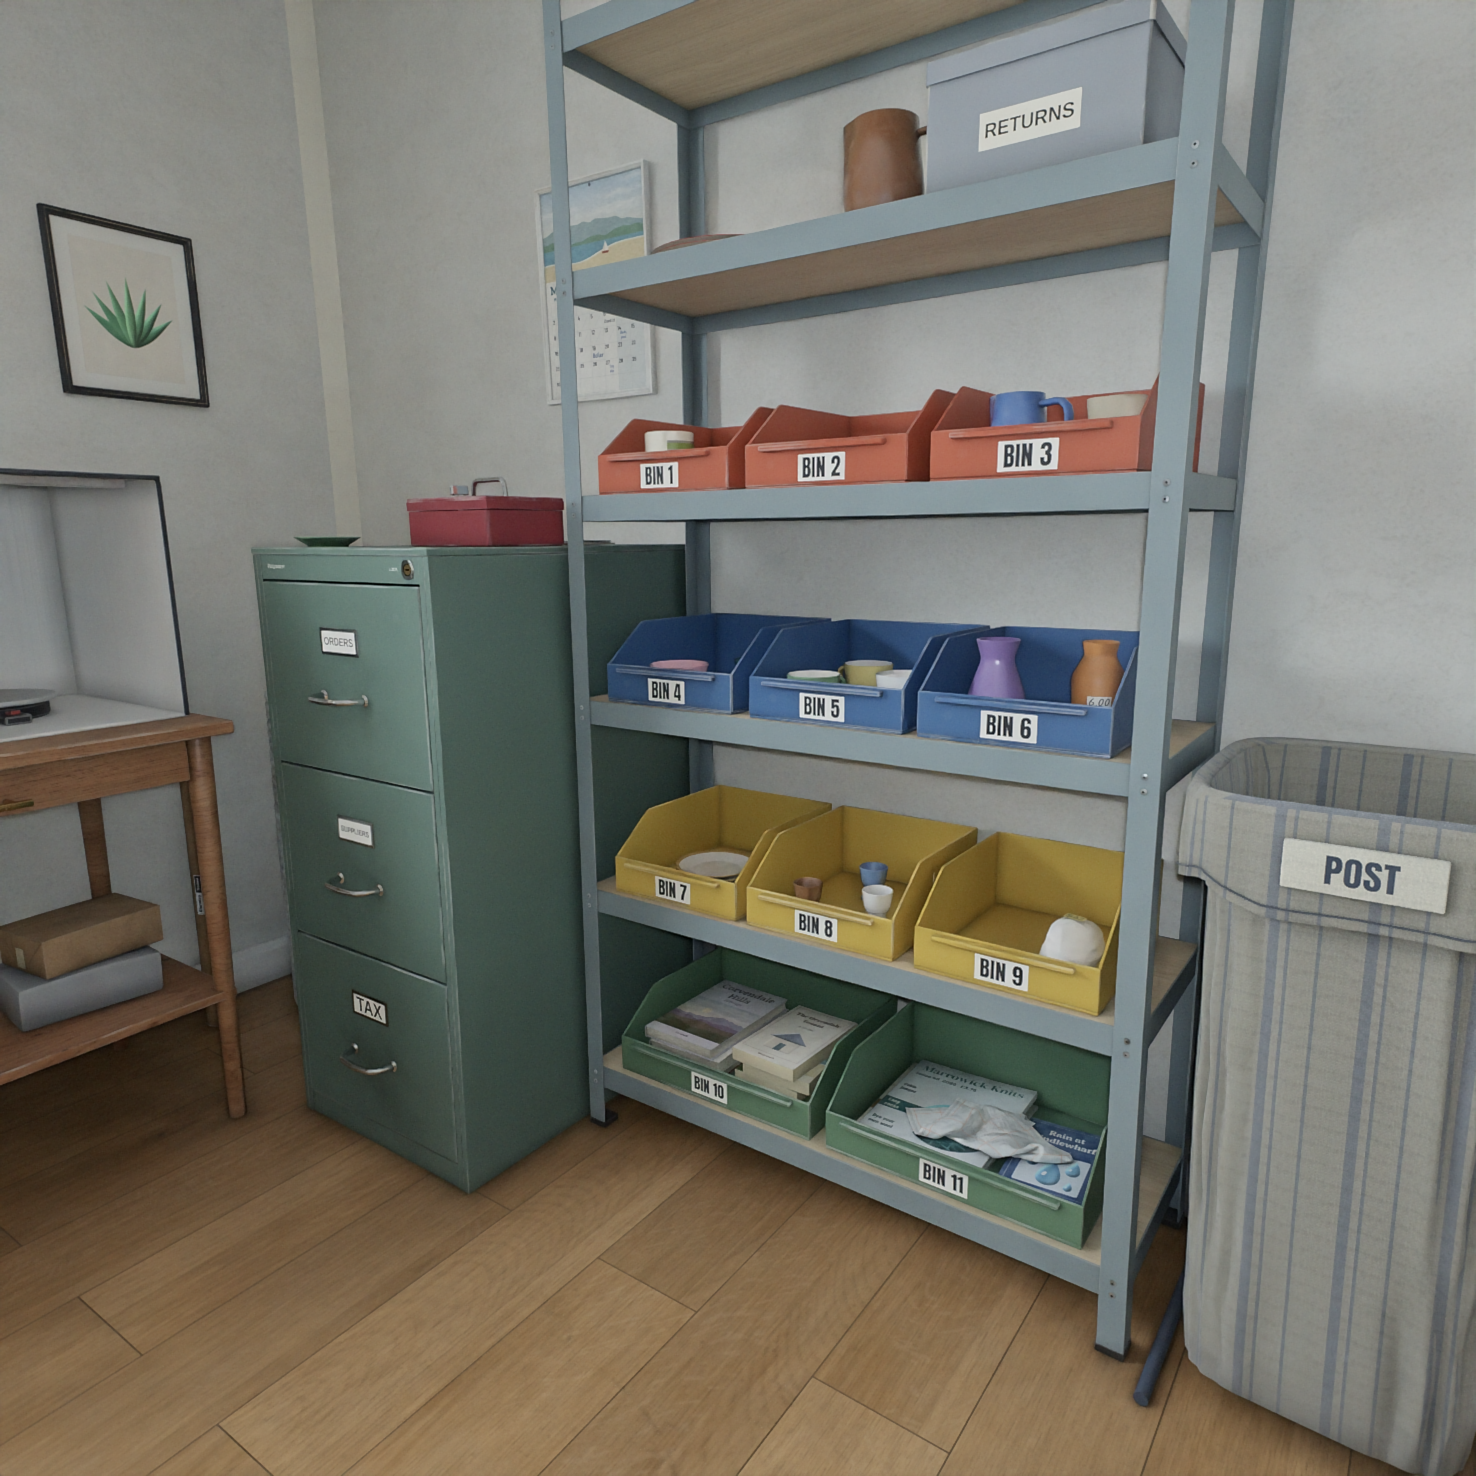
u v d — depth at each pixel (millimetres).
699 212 1845
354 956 1784
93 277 2063
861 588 1804
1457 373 1279
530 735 1700
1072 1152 1554
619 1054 1908
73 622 2042
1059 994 1341
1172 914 1584
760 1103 1677
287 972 2560
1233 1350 1237
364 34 2301
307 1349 1391
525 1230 1613
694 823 1955
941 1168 1493
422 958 1667
